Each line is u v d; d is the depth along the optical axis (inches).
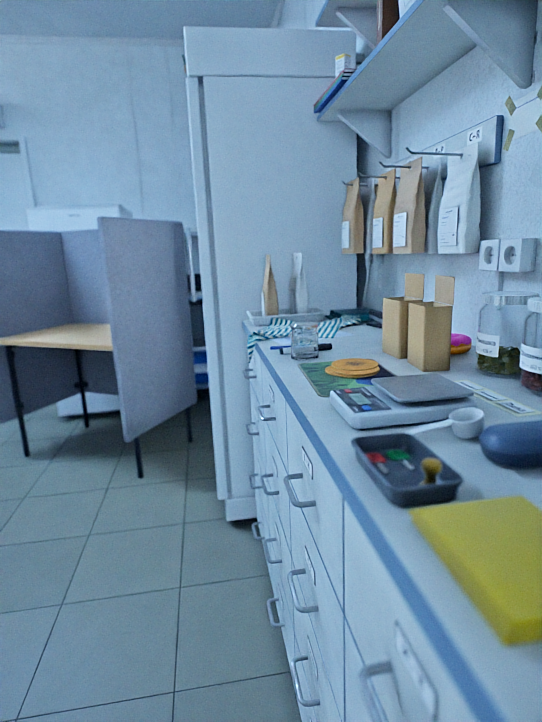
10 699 48.38
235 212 66.16
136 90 137.88
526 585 12.16
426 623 12.82
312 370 37.51
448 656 11.67
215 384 71.31
